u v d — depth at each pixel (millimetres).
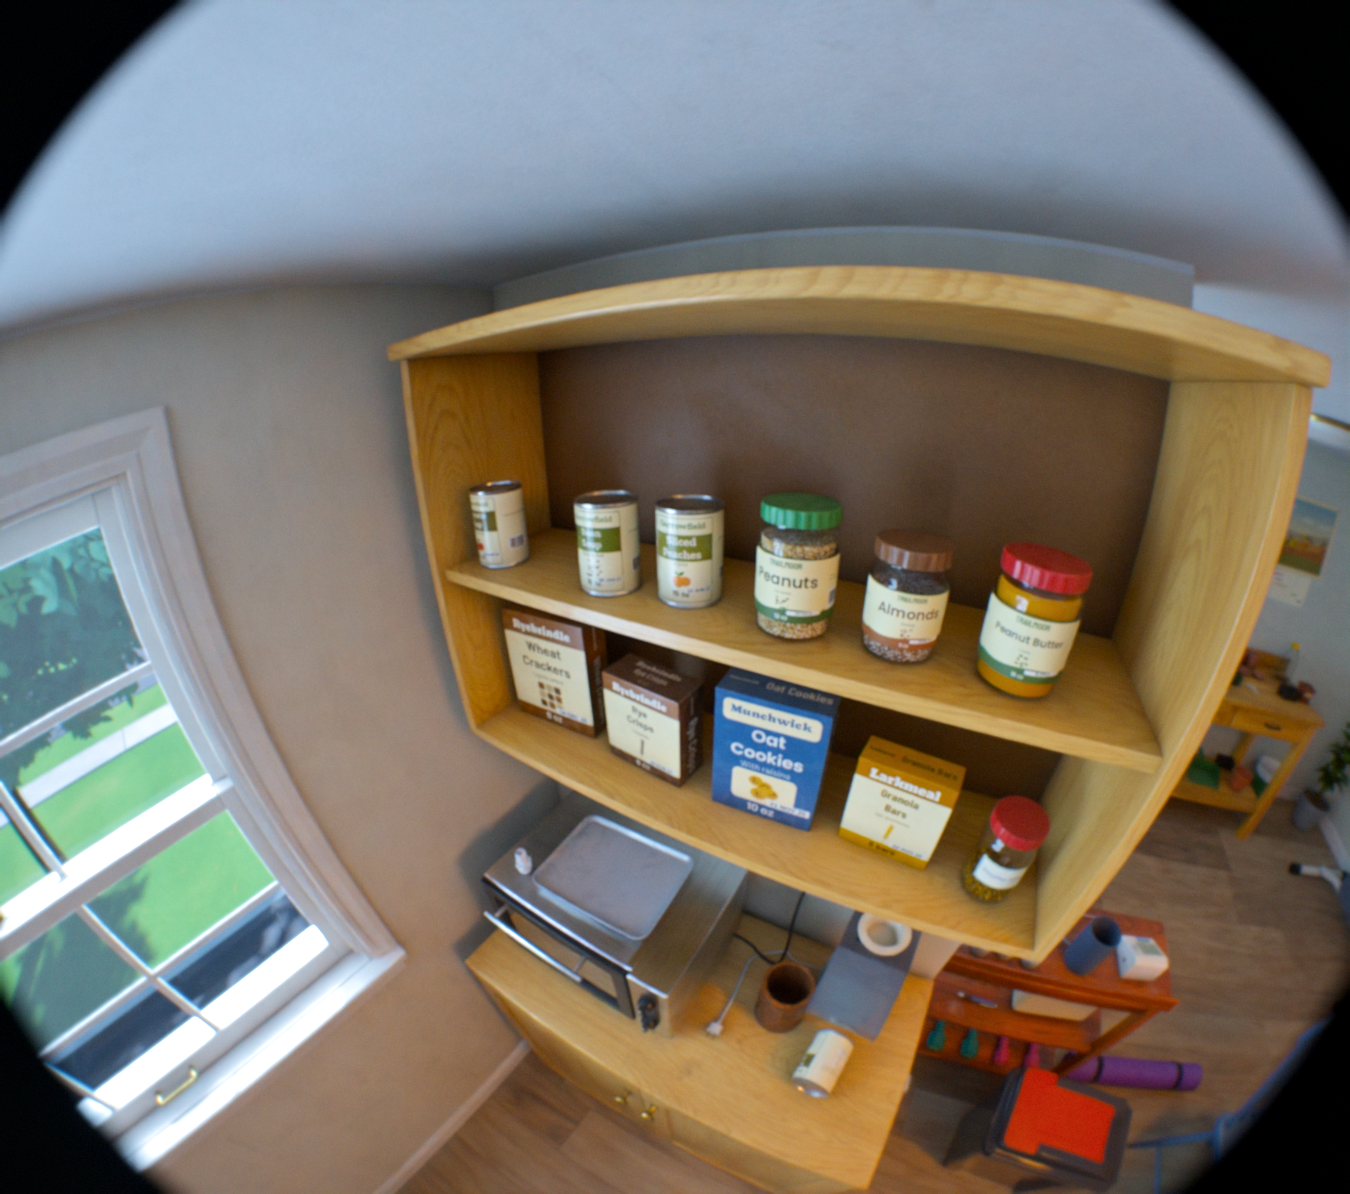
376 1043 755
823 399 550
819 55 161
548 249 554
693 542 517
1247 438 205
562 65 172
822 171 316
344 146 204
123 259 206
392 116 187
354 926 706
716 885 822
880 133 237
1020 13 90
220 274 338
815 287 282
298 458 546
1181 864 1576
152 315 322
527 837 920
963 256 408
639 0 124
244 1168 397
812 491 603
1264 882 1263
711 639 488
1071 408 405
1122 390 366
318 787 648
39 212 90
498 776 1022
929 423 497
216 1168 344
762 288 300
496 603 790
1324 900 969
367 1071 726
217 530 467
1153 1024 982
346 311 540
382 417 642
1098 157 180
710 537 521
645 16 136
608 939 723
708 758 733
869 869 533
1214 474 256
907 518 552
